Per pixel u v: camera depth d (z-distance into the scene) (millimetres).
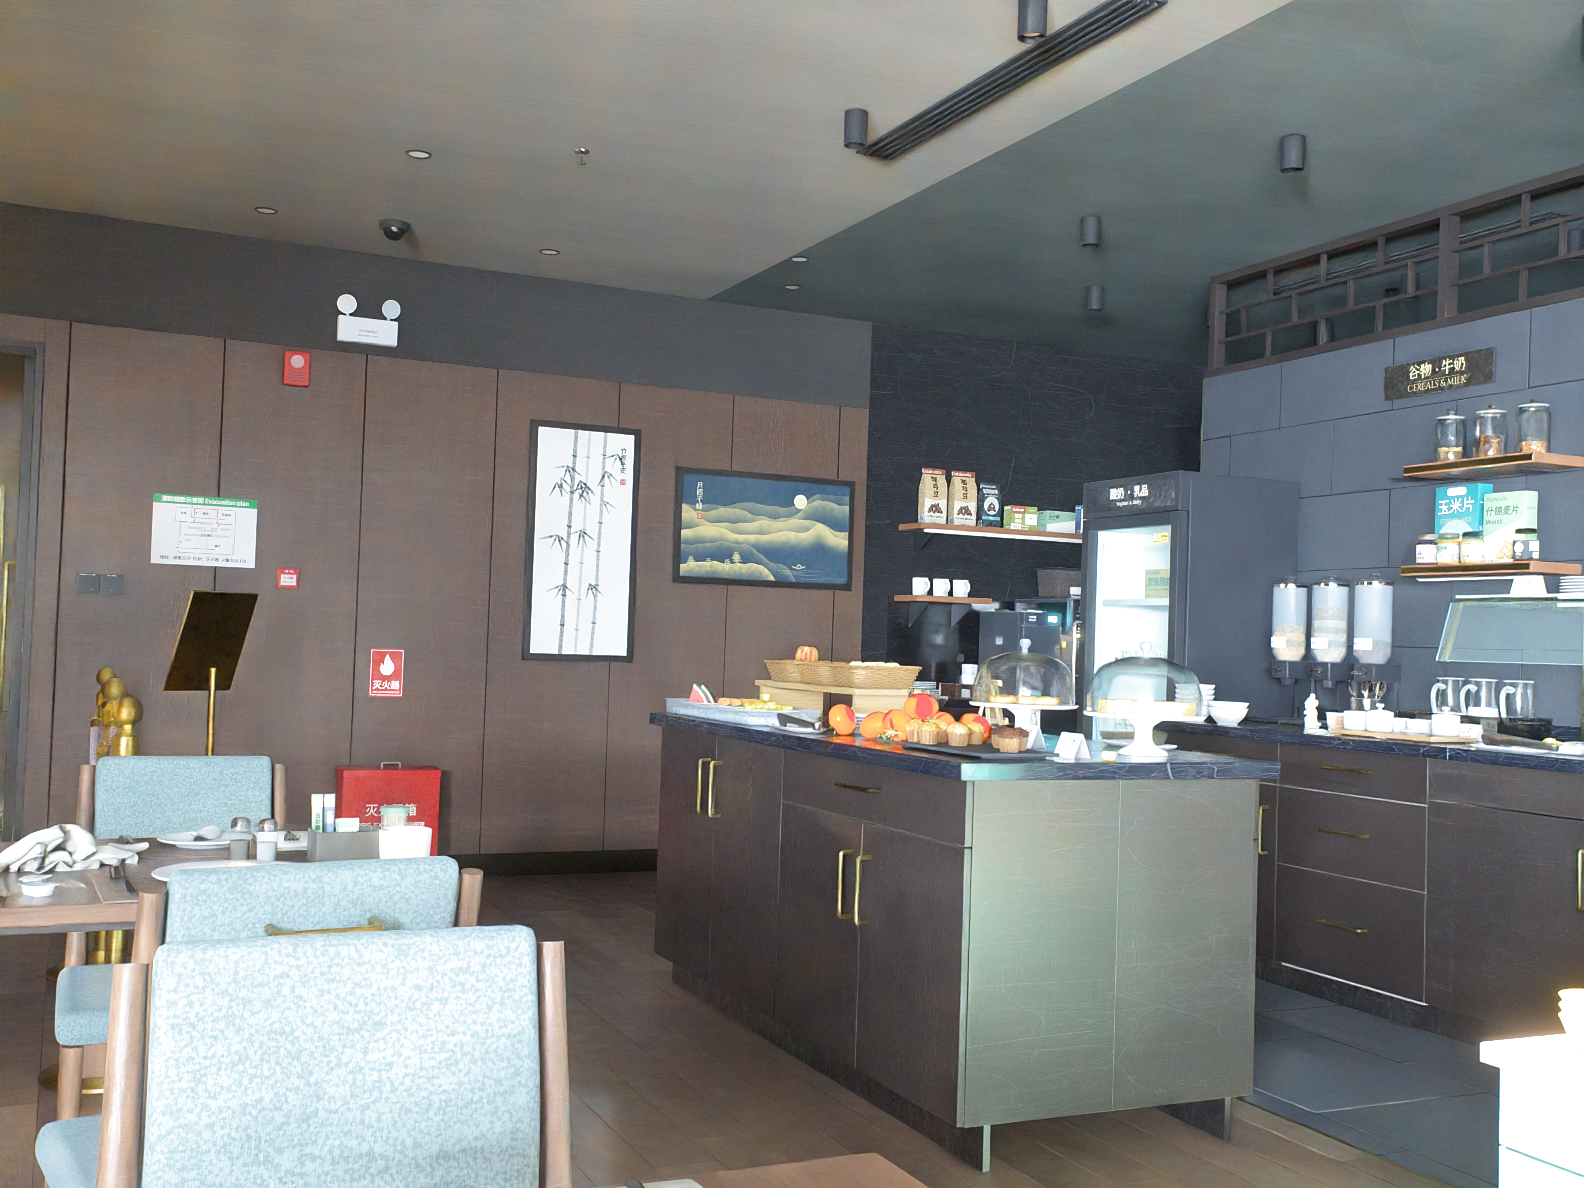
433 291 7156
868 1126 3680
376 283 7047
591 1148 3457
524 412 7334
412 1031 1390
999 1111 3411
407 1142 1368
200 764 3214
